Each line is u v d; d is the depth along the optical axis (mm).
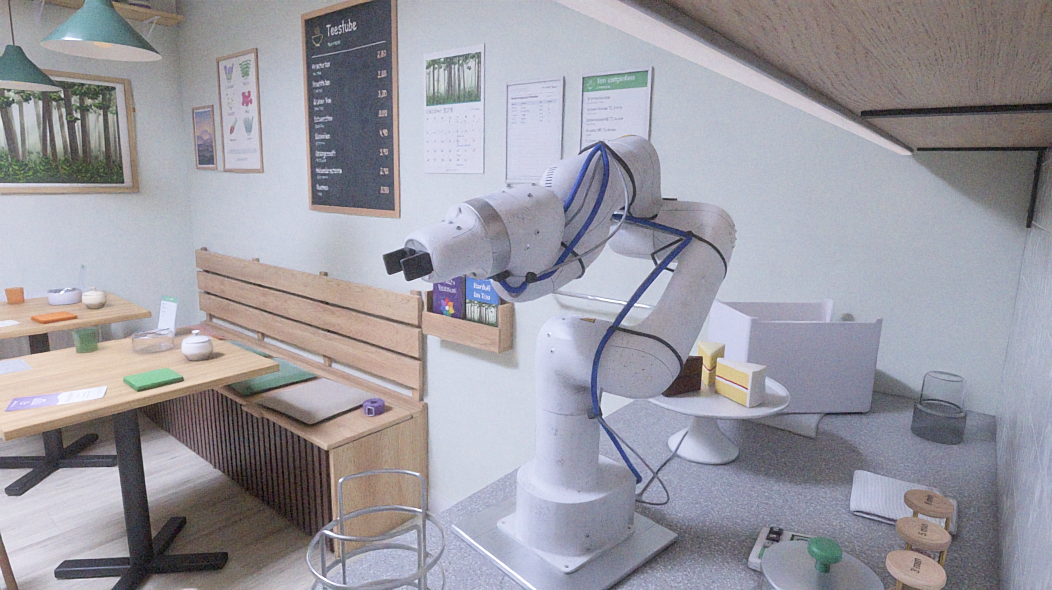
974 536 749
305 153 2612
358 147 2354
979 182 1133
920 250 1210
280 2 2589
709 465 932
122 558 1943
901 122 698
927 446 1014
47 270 2957
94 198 3080
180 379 1686
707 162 1471
